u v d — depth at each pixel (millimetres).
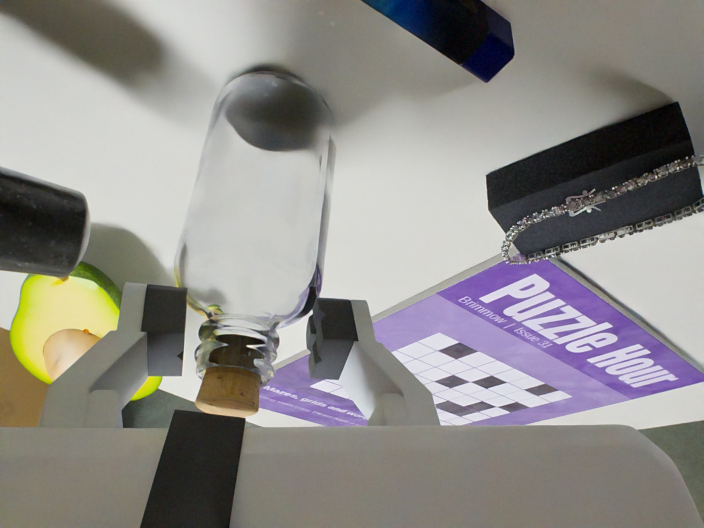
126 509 89
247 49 160
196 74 168
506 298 271
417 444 115
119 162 202
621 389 375
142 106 179
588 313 282
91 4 147
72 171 207
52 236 140
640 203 188
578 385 371
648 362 334
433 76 166
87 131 189
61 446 93
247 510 95
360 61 162
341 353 145
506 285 260
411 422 127
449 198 215
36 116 183
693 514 124
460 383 374
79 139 192
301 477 102
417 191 212
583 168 179
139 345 124
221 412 136
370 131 186
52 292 234
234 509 95
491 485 113
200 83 170
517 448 121
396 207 220
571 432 130
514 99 173
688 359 336
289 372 365
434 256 250
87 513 87
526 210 193
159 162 202
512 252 240
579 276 259
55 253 143
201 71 167
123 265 264
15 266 141
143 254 255
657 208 191
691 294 273
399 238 239
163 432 101
